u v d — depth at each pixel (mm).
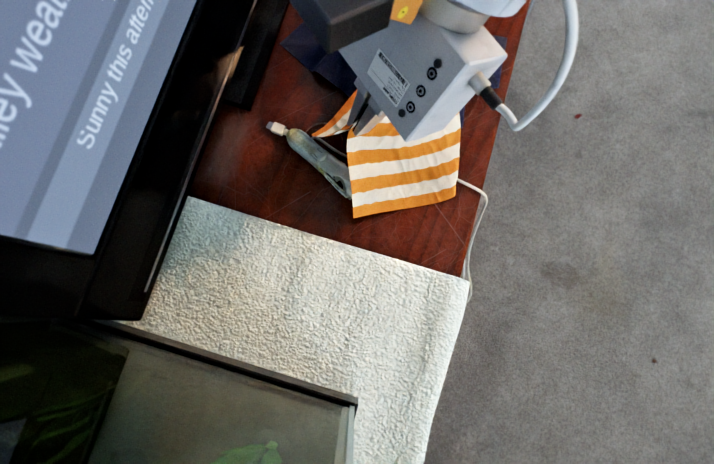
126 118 333
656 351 989
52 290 302
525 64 1120
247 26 441
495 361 986
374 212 423
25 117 263
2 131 253
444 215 435
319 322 414
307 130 452
